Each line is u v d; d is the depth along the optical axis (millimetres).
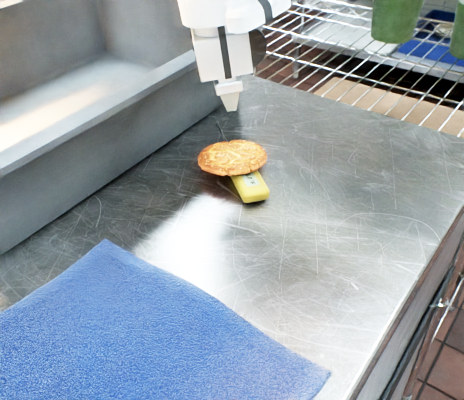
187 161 685
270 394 415
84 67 914
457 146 700
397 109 1165
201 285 512
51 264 539
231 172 615
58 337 462
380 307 486
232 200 618
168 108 675
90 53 941
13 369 438
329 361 442
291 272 523
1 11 794
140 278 514
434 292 783
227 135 736
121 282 512
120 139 619
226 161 631
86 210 608
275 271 525
